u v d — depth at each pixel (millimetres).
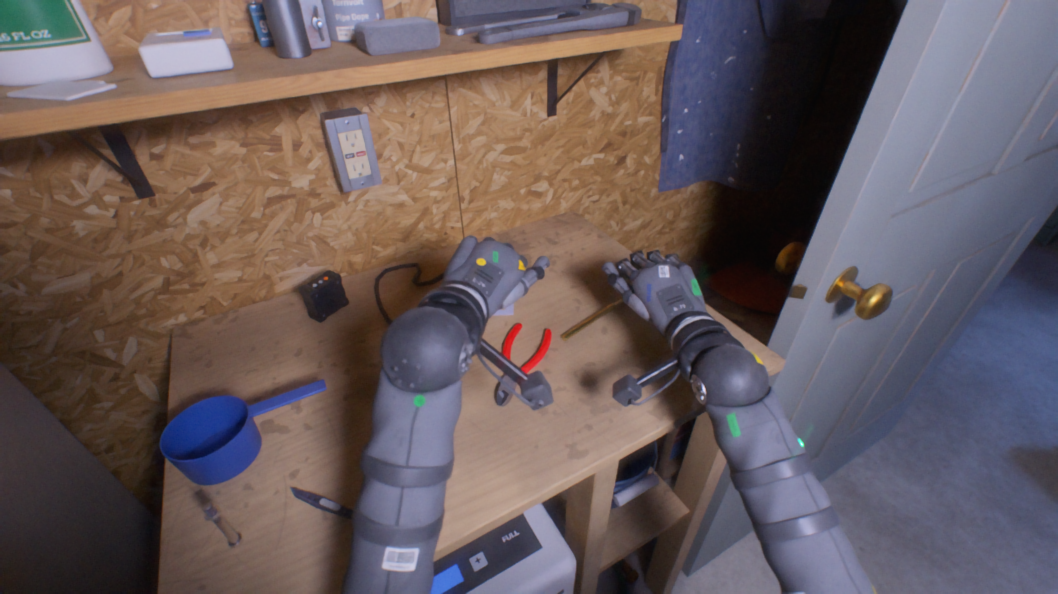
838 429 1170
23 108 384
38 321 662
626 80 928
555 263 871
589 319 728
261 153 687
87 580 647
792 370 776
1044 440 1535
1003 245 1016
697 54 958
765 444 429
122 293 695
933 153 608
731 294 1303
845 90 1296
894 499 1390
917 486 1420
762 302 1268
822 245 625
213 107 435
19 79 437
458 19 664
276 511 506
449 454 380
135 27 554
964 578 1219
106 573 691
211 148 654
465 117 808
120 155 605
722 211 1316
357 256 847
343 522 494
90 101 396
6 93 413
